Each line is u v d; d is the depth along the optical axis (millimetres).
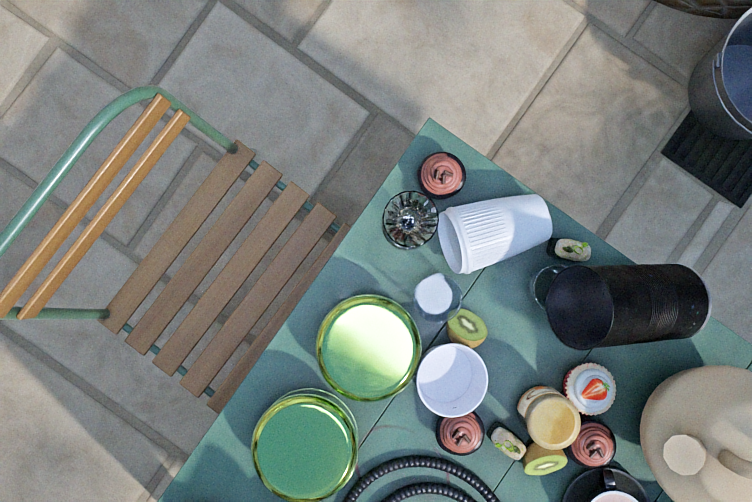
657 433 1009
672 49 1923
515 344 1156
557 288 1043
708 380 1002
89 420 1902
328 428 1079
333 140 1919
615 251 1160
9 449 1900
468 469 1151
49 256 1104
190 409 1901
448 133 1166
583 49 1924
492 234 1077
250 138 1919
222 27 1927
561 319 1048
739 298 1906
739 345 1156
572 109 1920
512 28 1925
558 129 1918
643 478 1151
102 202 1915
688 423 975
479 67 1923
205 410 1901
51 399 1903
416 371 1098
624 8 1926
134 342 1447
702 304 1067
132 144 1093
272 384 1156
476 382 1130
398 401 1154
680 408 994
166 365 1445
